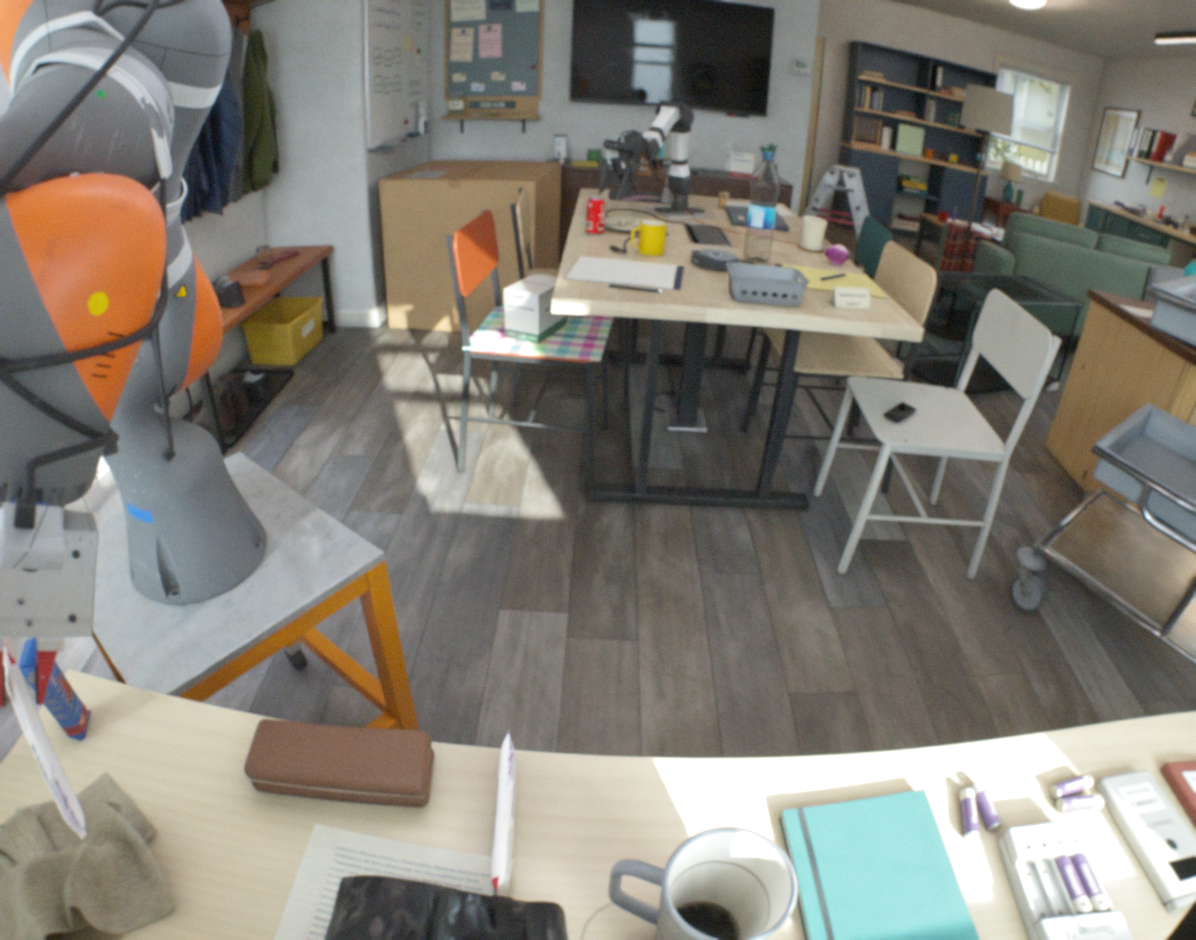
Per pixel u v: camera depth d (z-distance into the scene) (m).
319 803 0.498
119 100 0.367
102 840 0.416
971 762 0.534
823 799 0.517
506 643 1.638
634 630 1.692
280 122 2.874
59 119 0.291
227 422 2.387
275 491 1.131
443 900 0.409
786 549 1.984
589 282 1.711
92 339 0.308
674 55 3.630
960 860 0.447
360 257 3.239
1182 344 1.744
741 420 2.674
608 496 2.157
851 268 2.018
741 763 0.555
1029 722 1.375
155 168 0.425
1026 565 1.662
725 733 1.417
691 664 1.596
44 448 0.310
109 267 0.302
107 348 0.314
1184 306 1.144
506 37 3.681
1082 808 0.462
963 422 1.773
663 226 1.918
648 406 1.985
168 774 0.495
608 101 3.805
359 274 3.287
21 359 0.279
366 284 3.314
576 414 2.664
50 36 0.375
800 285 1.589
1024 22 4.653
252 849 0.449
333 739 0.515
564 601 1.775
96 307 0.302
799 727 1.425
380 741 0.518
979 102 2.971
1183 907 0.373
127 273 0.314
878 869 0.441
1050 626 1.661
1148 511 1.325
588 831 0.496
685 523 2.084
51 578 0.360
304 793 0.491
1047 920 0.370
